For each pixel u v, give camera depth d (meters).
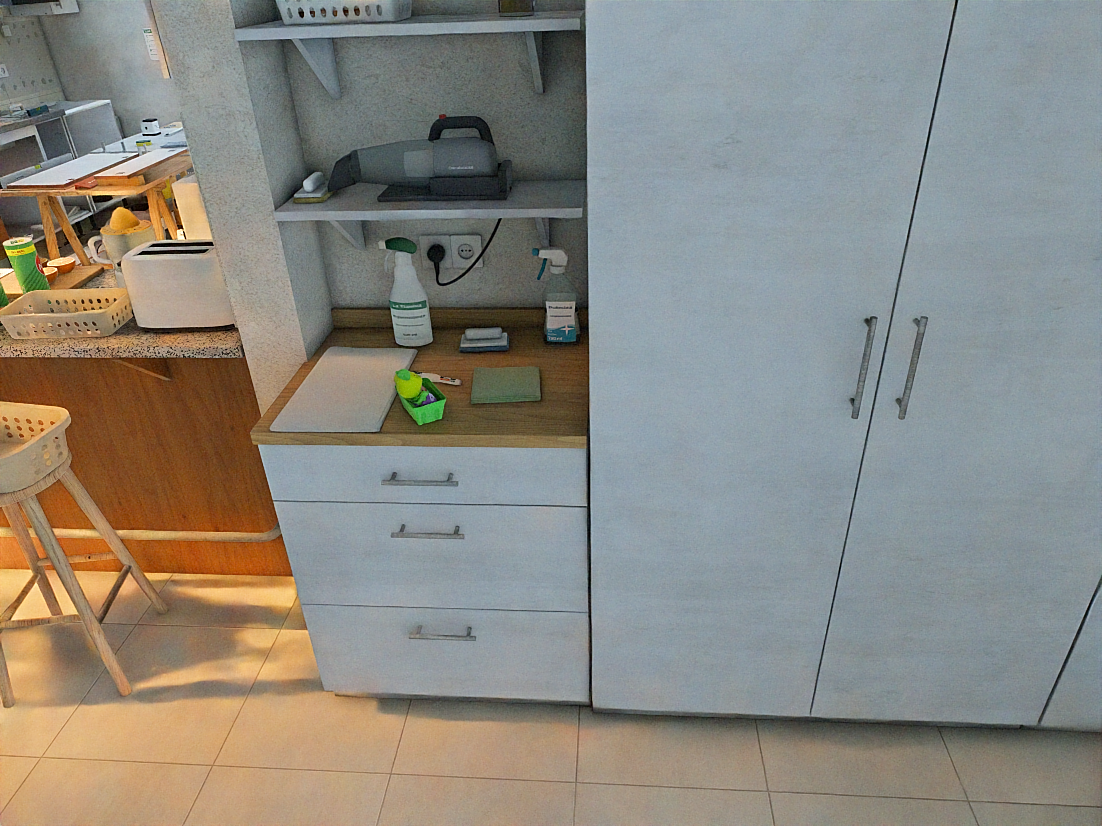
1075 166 1.198
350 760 1.907
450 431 1.553
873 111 1.179
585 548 1.686
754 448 1.501
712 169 1.240
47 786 1.873
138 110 6.295
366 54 1.694
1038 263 1.279
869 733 1.924
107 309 1.889
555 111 1.726
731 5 1.121
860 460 1.497
